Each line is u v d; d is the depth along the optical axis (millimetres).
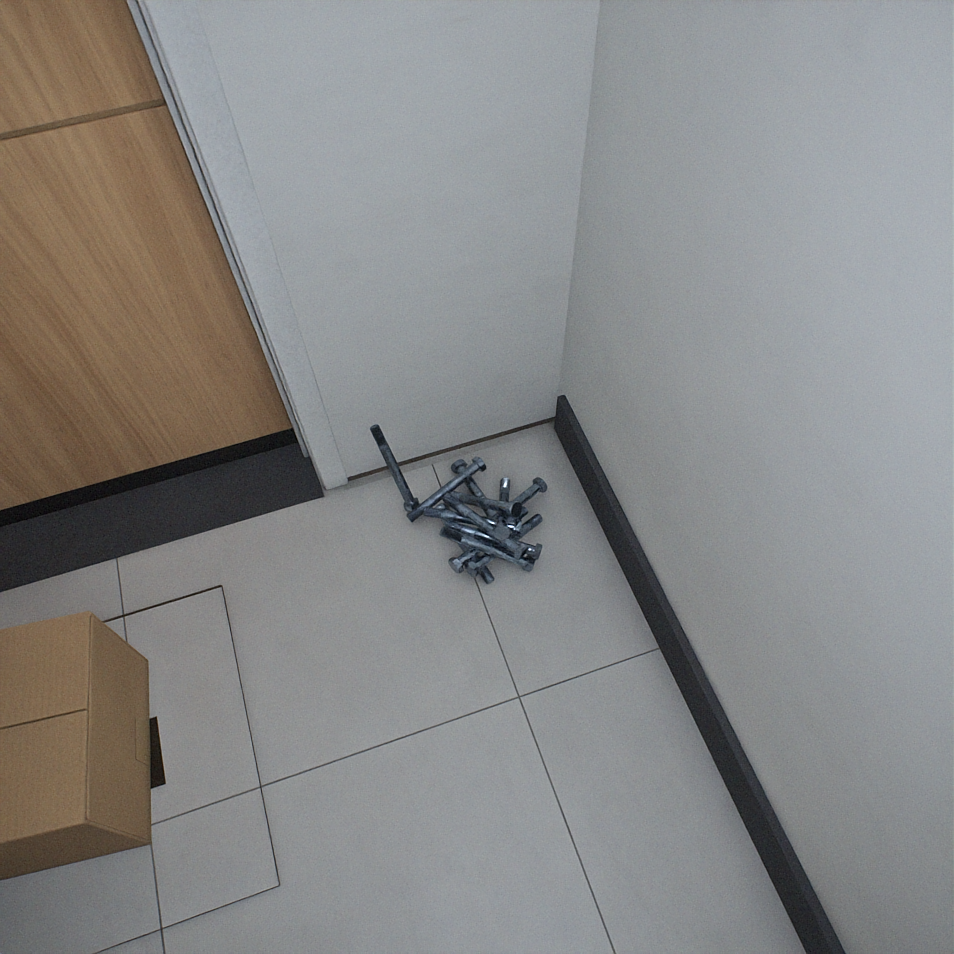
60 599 1062
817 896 796
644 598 1009
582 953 842
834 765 680
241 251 754
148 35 634
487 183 799
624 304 822
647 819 908
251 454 1166
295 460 1164
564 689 987
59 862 872
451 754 949
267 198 730
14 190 732
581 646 1014
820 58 448
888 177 426
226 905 872
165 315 907
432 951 846
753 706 809
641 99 660
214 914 868
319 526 1111
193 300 902
